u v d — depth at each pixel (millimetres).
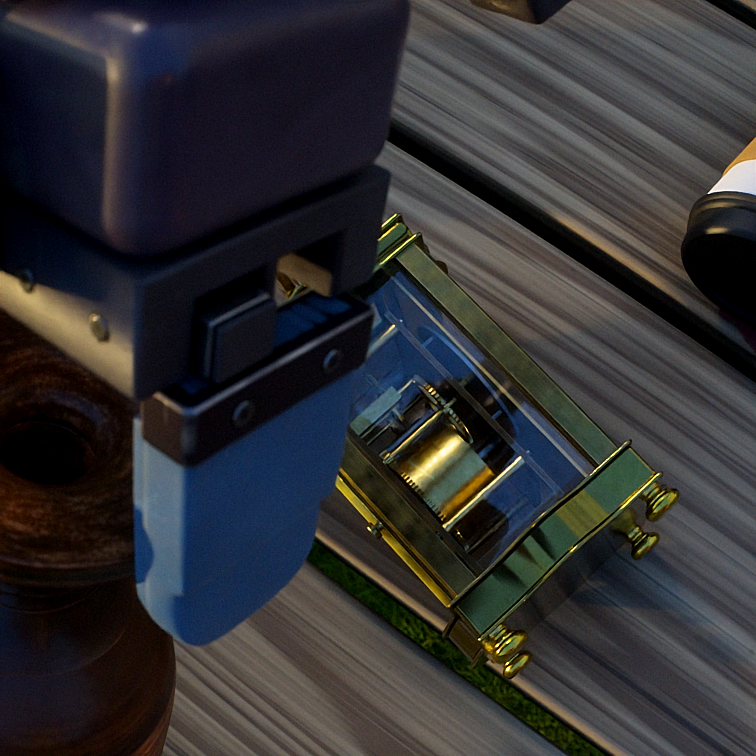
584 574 397
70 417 217
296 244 164
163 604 188
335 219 169
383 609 1171
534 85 453
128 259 143
